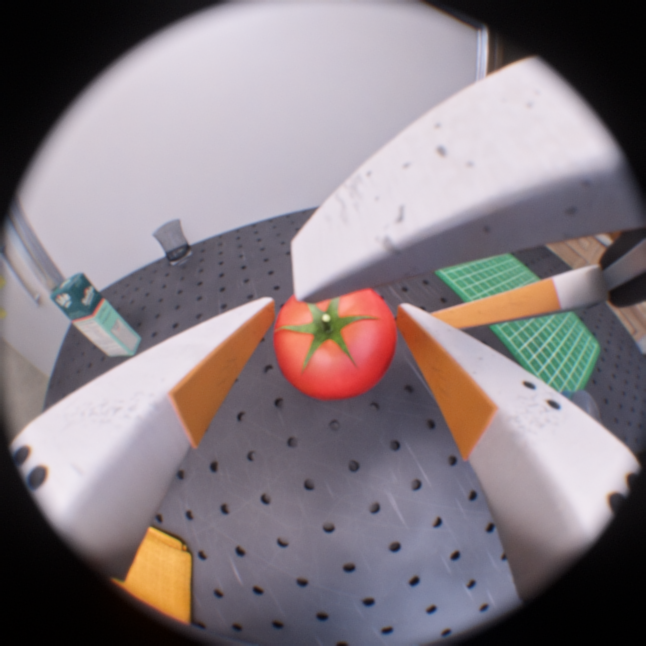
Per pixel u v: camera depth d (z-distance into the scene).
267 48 0.222
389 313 0.093
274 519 0.168
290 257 0.443
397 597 0.103
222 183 0.456
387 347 0.085
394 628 0.074
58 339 0.495
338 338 0.083
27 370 0.452
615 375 0.201
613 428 0.145
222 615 0.080
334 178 0.568
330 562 0.138
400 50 0.274
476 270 0.396
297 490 0.189
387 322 0.087
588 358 0.238
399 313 0.098
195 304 0.371
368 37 0.236
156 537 0.126
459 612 0.071
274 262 0.435
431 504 0.168
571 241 0.640
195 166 0.391
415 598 0.099
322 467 0.204
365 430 0.228
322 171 0.539
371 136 0.494
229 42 0.177
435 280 0.380
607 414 0.165
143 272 0.477
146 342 0.319
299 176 0.527
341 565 0.135
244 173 0.462
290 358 0.086
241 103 0.319
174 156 0.345
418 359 0.072
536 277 0.386
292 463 0.208
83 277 0.189
